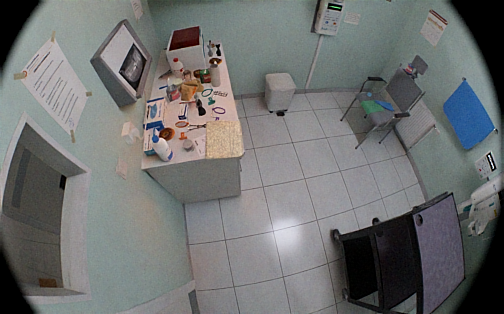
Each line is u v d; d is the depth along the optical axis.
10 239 1.241
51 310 0.169
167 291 0.895
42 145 0.324
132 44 0.782
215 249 1.604
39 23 0.193
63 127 0.397
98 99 0.603
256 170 1.967
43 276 1.175
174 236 1.310
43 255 1.322
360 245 1.412
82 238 0.408
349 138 2.171
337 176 1.937
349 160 2.028
